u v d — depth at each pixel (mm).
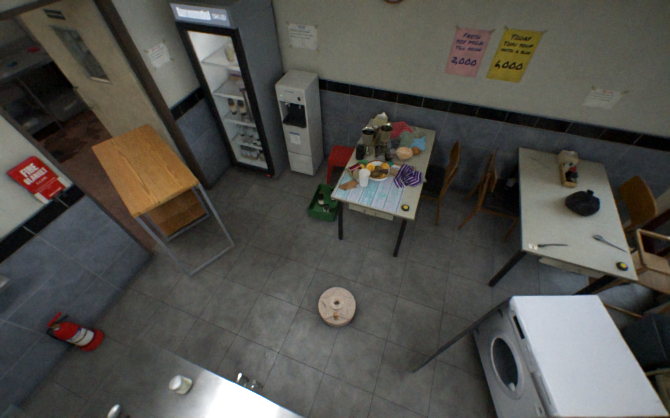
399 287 2646
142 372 1472
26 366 2090
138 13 2177
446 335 2376
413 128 2953
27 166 1761
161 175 2240
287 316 2501
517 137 2677
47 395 2167
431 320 2454
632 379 1459
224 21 2178
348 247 2927
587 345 1562
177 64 2607
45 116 4215
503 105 2519
